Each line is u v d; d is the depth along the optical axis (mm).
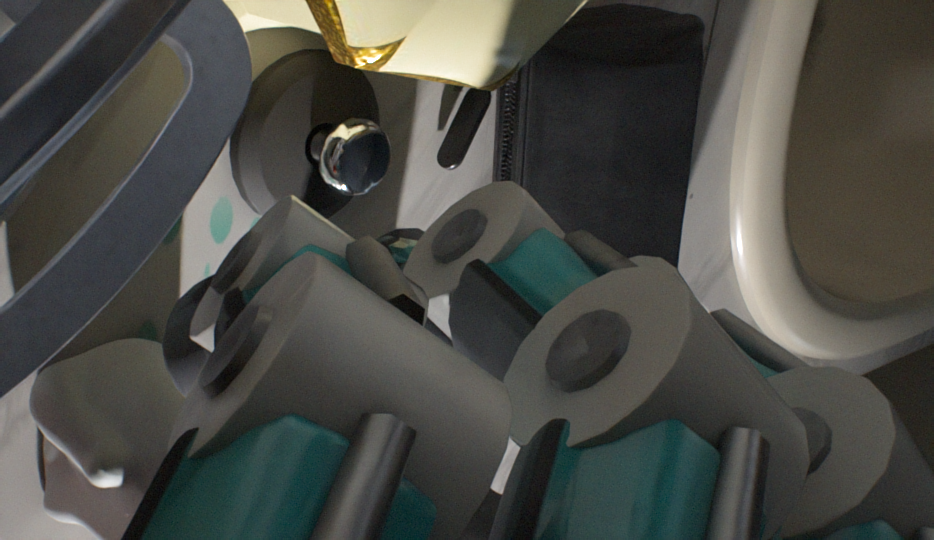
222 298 51
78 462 248
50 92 137
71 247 202
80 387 257
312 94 288
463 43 247
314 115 290
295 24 255
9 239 249
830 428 55
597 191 361
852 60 850
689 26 356
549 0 259
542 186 354
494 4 245
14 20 197
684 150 372
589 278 57
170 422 249
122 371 259
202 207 284
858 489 52
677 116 364
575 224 363
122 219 206
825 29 812
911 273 714
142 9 145
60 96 138
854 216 795
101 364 262
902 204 815
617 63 346
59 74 138
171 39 211
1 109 134
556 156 351
